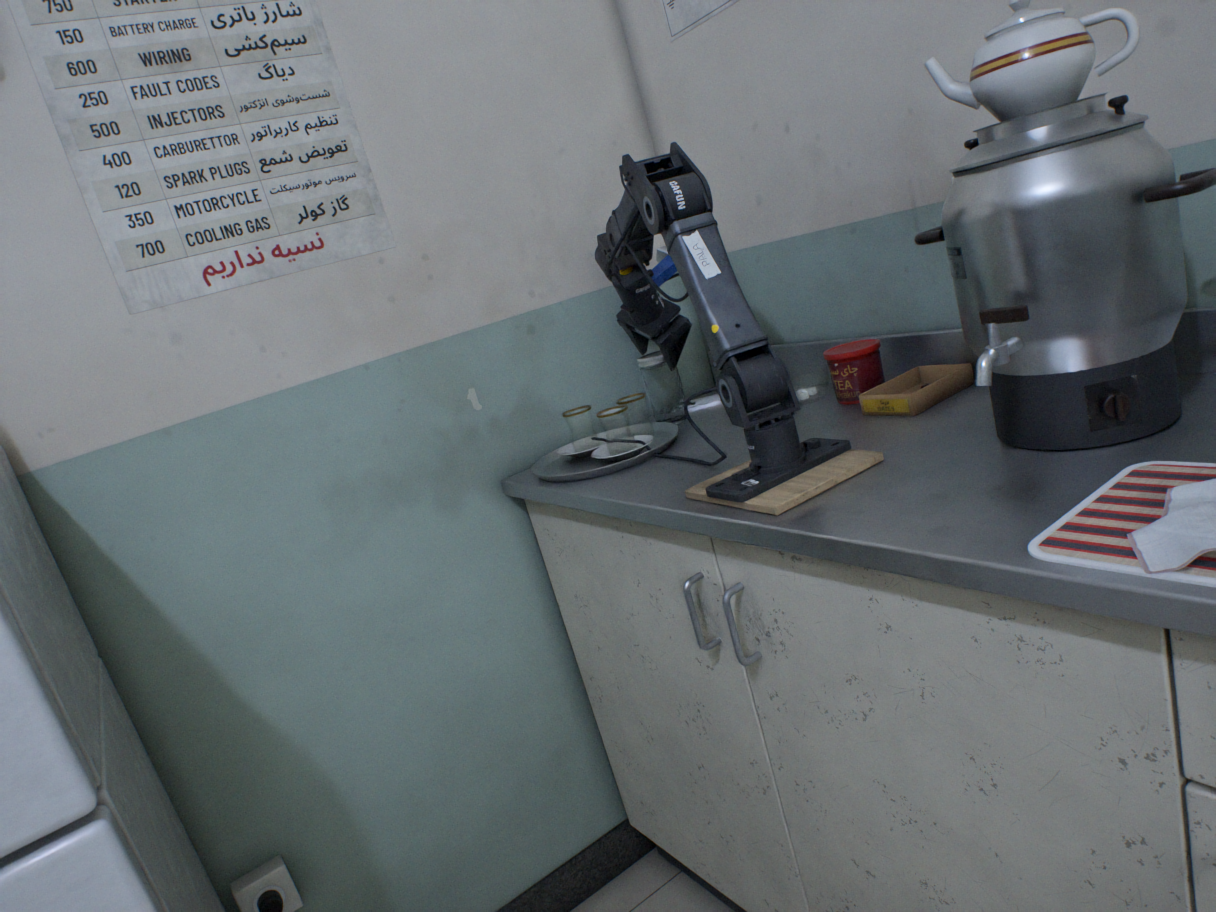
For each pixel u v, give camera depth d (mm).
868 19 1171
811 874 1153
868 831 1004
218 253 1223
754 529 921
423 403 1412
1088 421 836
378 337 1364
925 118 1157
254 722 1285
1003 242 809
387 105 1350
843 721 965
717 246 1040
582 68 1548
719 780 1277
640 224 1205
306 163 1285
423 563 1427
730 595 1020
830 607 909
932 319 1269
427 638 1438
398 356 1383
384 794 1408
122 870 690
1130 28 769
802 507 925
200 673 1239
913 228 1237
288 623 1307
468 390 1456
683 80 1512
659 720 1374
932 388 1159
